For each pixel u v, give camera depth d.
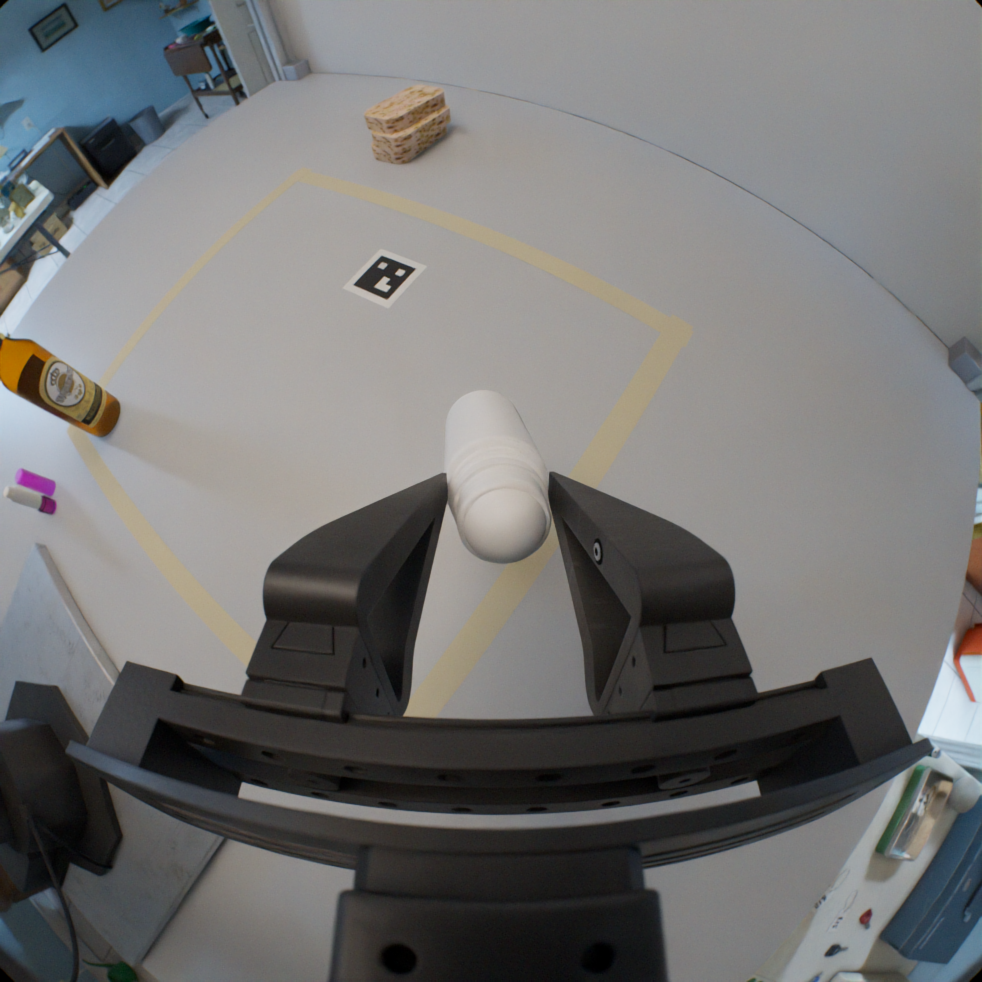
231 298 0.369
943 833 0.290
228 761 0.071
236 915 0.210
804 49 0.199
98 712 0.244
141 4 1.161
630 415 0.318
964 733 0.889
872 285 0.361
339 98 0.490
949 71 0.104
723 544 0.290
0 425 0.355
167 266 0.396
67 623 0.265
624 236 0.371
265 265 0.379
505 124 0.437
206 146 0.485
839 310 0.348
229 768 0.069
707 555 0.076
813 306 0.349
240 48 1.088
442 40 0.405
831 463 0.303
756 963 0.179
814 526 0.290
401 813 0.246
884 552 0.280
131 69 1.613
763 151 0.338
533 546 0.124
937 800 0.306
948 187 0.201
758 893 0.207
